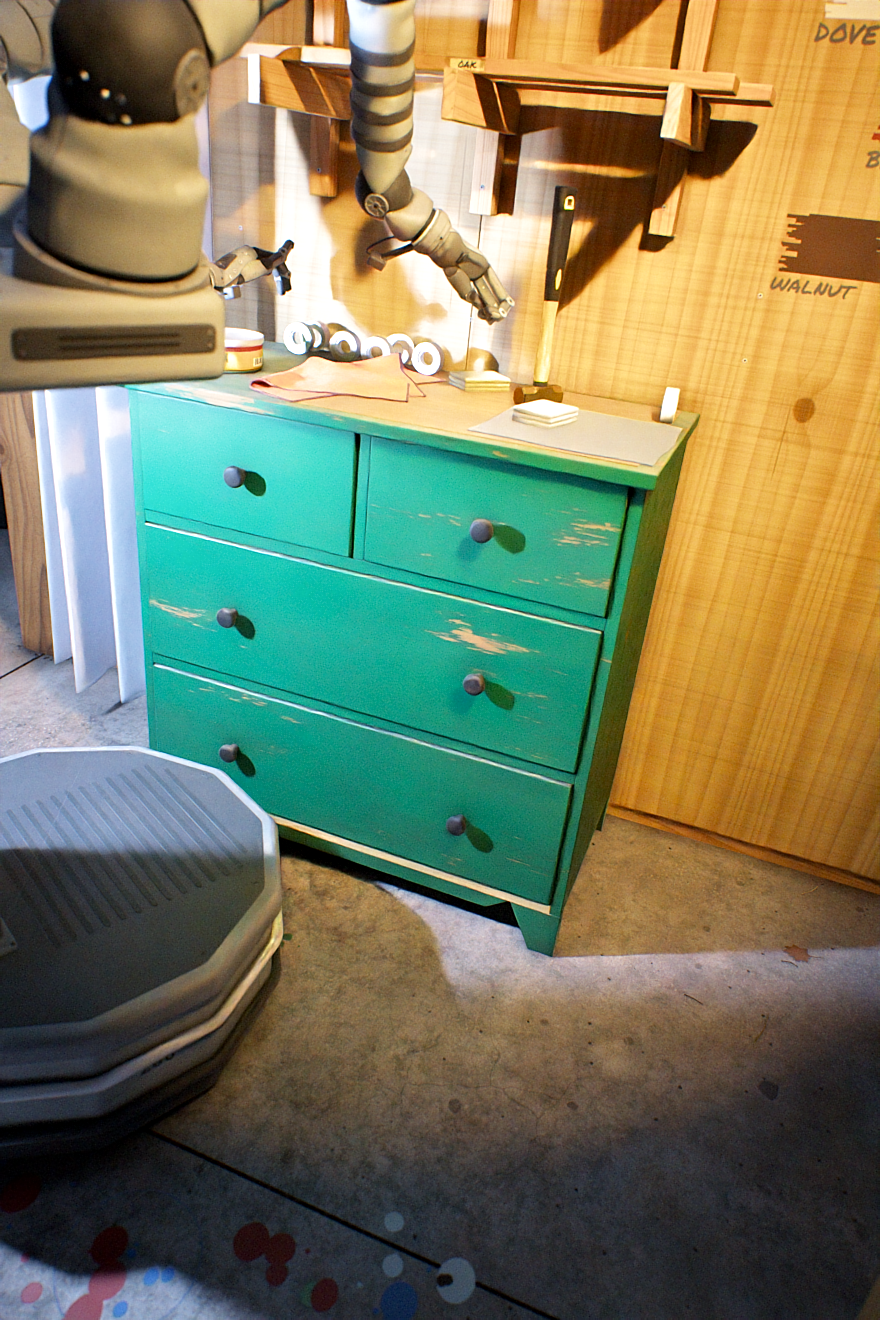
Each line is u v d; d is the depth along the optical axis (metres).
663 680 1.805
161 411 1.439
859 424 1.501
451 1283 1.117
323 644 1.505
